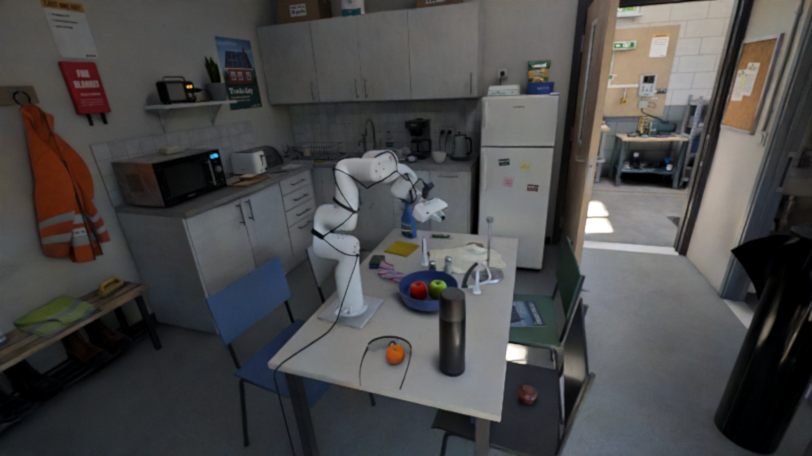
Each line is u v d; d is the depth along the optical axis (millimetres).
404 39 2967
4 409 1659
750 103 2405
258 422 1786
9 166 1806
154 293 2503
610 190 5174
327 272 1945
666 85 5137
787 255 1295
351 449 1631
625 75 5245
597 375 1973
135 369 2170
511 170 2795
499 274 1598
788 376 1361
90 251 2030
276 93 3516
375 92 3210
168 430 1761
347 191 1255
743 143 2477
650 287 2767
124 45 2281
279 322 2559
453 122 3415
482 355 1146
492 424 1228
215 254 2385
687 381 1902
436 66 2970
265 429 1747
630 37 5058
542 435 1174
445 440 1242
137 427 1783
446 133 3430
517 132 2676
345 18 3048
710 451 1540
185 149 2546
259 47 3413
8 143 1795
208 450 1653
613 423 1693
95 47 2125
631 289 2753
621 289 2760
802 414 1680
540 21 2906
